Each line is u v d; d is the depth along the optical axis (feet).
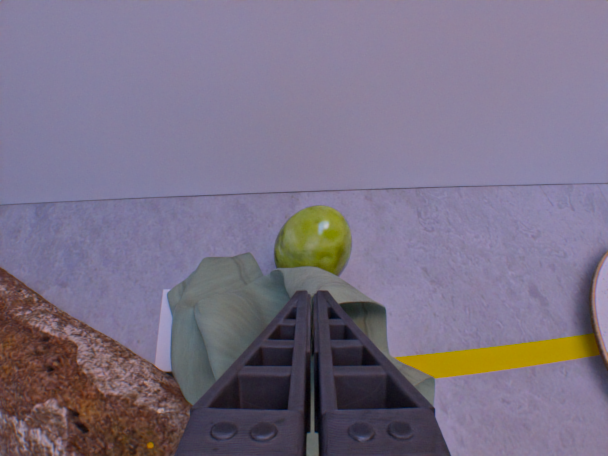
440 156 0.861
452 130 0.801
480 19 0.606
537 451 0.613
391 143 0.816
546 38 0.640
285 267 0.678
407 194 0.929
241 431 0.216
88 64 0.603
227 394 0.263
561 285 0.808
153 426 0.534
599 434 0.629
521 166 0.913
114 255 0.786
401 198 0.920
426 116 0.765
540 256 0.849
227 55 0.623
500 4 0.586
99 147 0.743
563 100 0.756
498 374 0.691
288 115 0.733
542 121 0.800
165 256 0.793
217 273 0.746
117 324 0.704
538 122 0.801
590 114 0.792
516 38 0.638
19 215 0.826
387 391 0.276
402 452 0.198
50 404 0.490
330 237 0.626
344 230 0.641
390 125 0.776
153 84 0.649
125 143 0.744
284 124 0.749
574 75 0.707
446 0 0.578
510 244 0.863
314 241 0.627
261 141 0.778
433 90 0.716
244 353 0.305
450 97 0.732
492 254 0.844
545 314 0.766
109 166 0.786
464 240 0.862
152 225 0.834
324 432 0.219
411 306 0.763
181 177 0.835
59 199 0.846
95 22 0.550
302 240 0.635
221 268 0.753
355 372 0.279
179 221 0.845
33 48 0.566
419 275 0.804
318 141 0.793
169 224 0.839
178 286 0.736
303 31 0.603
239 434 0.213
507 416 0.647
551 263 0.840
